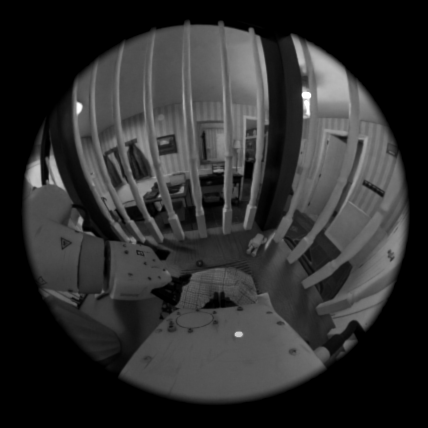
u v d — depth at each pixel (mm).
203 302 143
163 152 1610
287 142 212
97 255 53
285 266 278
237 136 1683
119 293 58
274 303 185
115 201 249
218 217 2038
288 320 130
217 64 324
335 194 123
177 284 140
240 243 391
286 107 145
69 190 125
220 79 578
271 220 400
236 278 230
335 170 1151
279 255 320
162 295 100
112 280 58
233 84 671
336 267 109
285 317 140
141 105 799
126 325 103
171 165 1814
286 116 163
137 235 352
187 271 294
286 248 340
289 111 152
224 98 156
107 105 381
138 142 1355
